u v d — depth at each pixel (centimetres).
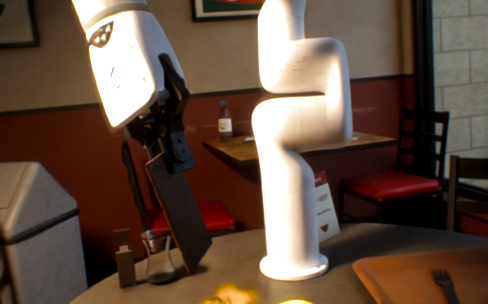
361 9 310.5
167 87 51.1
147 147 54.0
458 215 289.4
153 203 287.4
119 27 51.3
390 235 105.7
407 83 320.3
